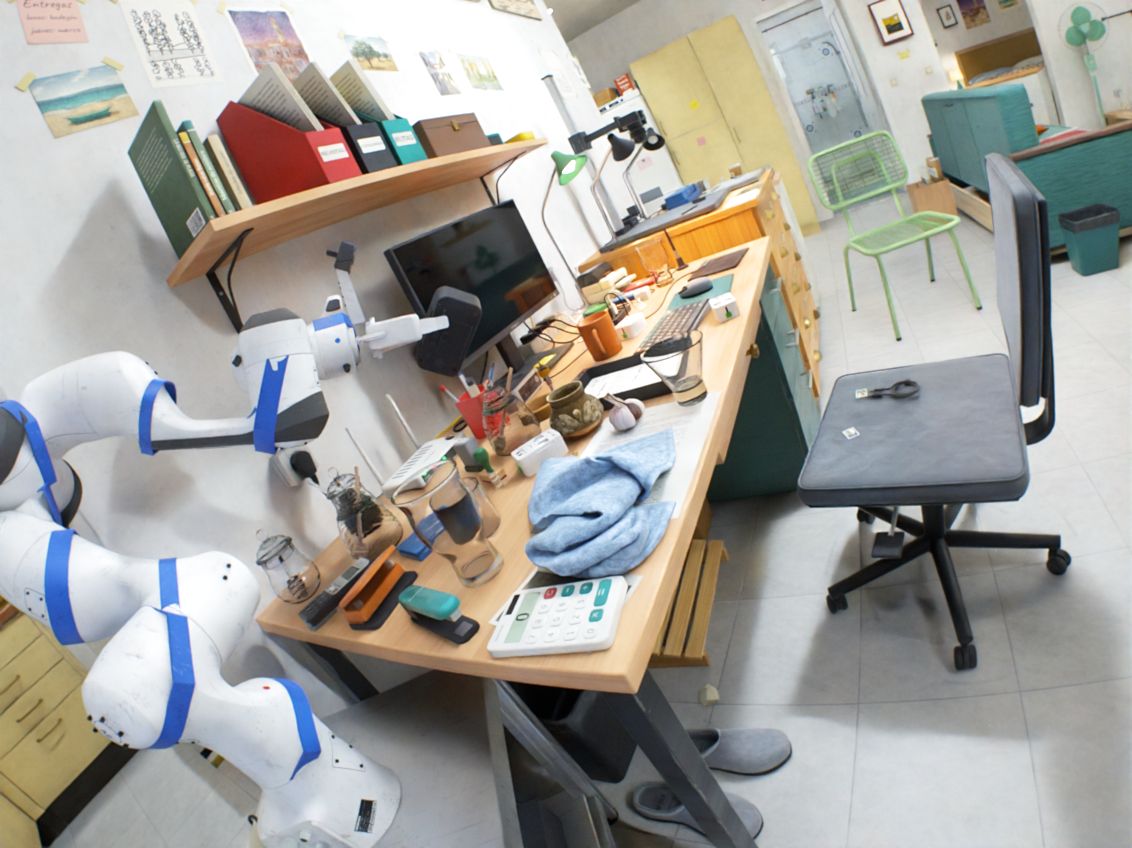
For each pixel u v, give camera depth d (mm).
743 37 3846
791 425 1512
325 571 867
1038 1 3008
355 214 1193
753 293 1176
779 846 746
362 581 626
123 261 748
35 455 472
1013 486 698
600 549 518
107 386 526
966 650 845
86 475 648
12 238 590
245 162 936
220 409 865
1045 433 790
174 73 851
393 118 1063
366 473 1107
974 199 2718
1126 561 804
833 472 949
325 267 1122
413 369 1285
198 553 773
